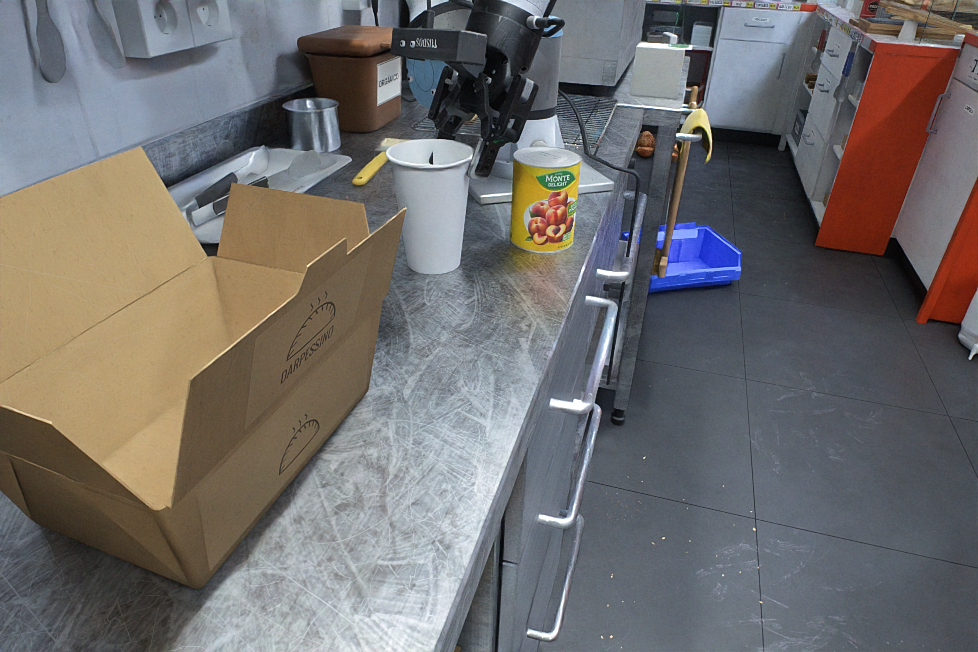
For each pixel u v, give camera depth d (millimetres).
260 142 1031
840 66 2870
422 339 570
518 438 464
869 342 2223
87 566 362
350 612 342
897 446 1768
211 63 922
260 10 1004
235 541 369
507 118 590
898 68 2433
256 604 345
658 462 1703
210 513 330
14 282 375
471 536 387
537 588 872
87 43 721
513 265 697
